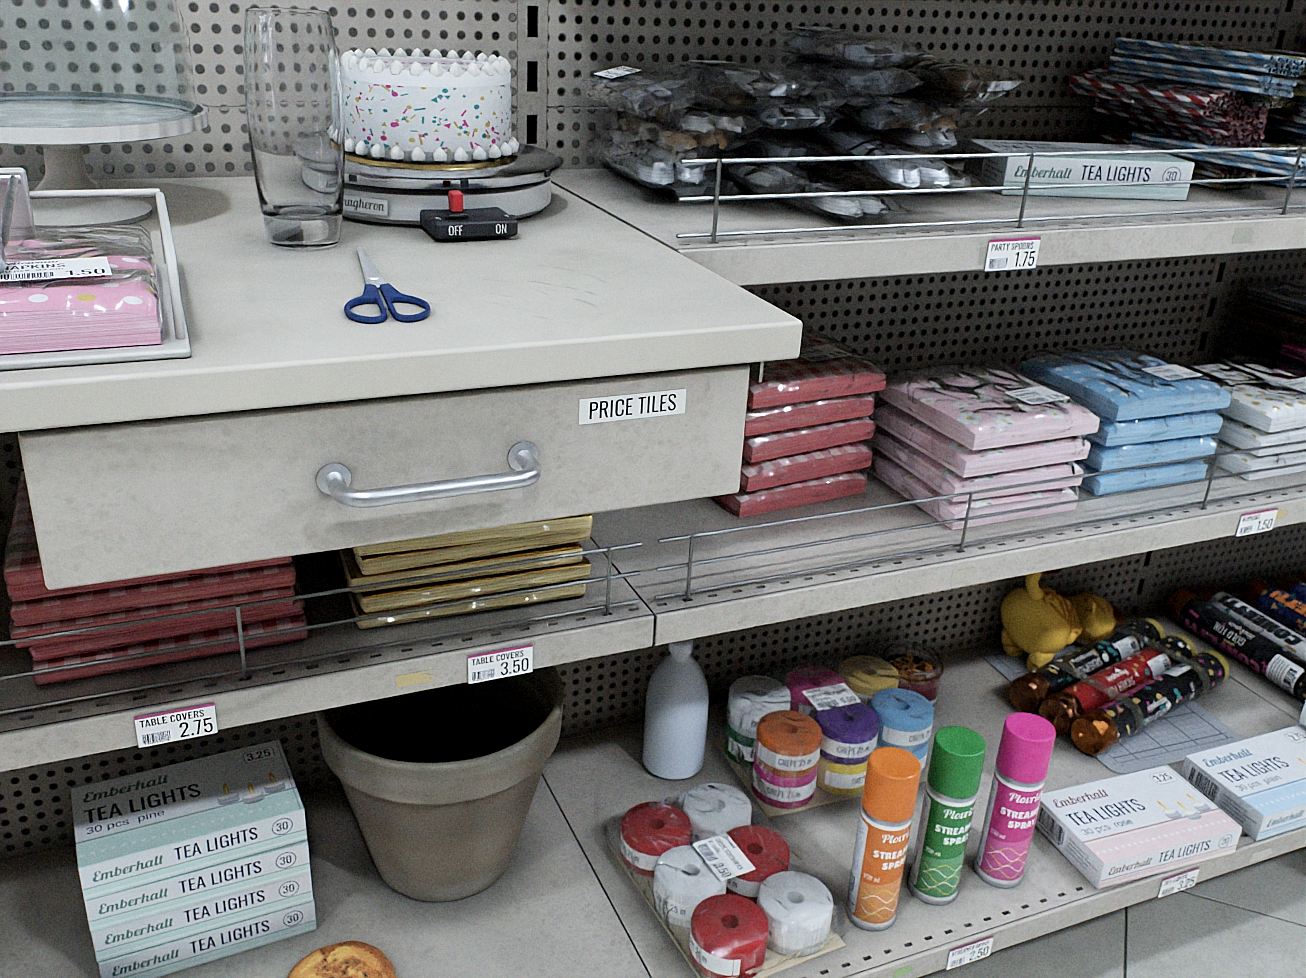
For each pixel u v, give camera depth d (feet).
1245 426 4.495
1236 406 4.483
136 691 2.881
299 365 2.004
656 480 2.422
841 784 4.567
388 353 2.065
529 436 2.264
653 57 4.102
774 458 3.966
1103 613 5.540
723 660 5.047
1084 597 5.623
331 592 2.960
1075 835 4.281
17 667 2.950
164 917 3.575
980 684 5.376
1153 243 3.524
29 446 1.906
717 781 4.648
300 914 3.799
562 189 3.566
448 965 3.746
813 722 4.537
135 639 2.945
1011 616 5.504
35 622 2.803
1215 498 4.230
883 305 4.640
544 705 4.100
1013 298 5.189
